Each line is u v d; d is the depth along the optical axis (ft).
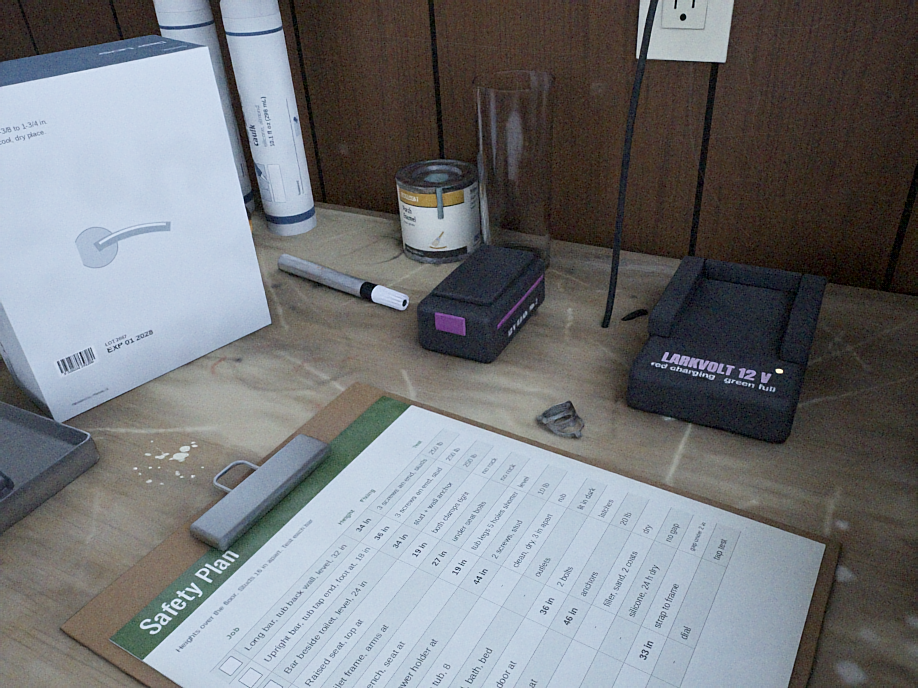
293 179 2.382
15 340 1.560
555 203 2.339
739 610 1.158
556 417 1.536
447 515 1.355
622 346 1.815
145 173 1.610
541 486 1.405
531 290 1.885
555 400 1.648
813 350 1.760
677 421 1.567
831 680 1.070
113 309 1.663
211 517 1.341
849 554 1.255
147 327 1.736
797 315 1.607
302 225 2.470
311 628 1.169
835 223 1.994
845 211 1.968
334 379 1.760
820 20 1.780
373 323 1.967
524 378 1.724
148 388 1.768
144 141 1.586
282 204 2.411
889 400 1.591
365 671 1.102
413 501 1.389
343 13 2.341
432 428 1.566
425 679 1.086
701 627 1.136
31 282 1.521
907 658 1.094
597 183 2.242
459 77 2.271
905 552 1.254
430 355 1.825
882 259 1.987
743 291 1.797
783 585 1.193
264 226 2.544
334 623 1.174
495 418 1.606
